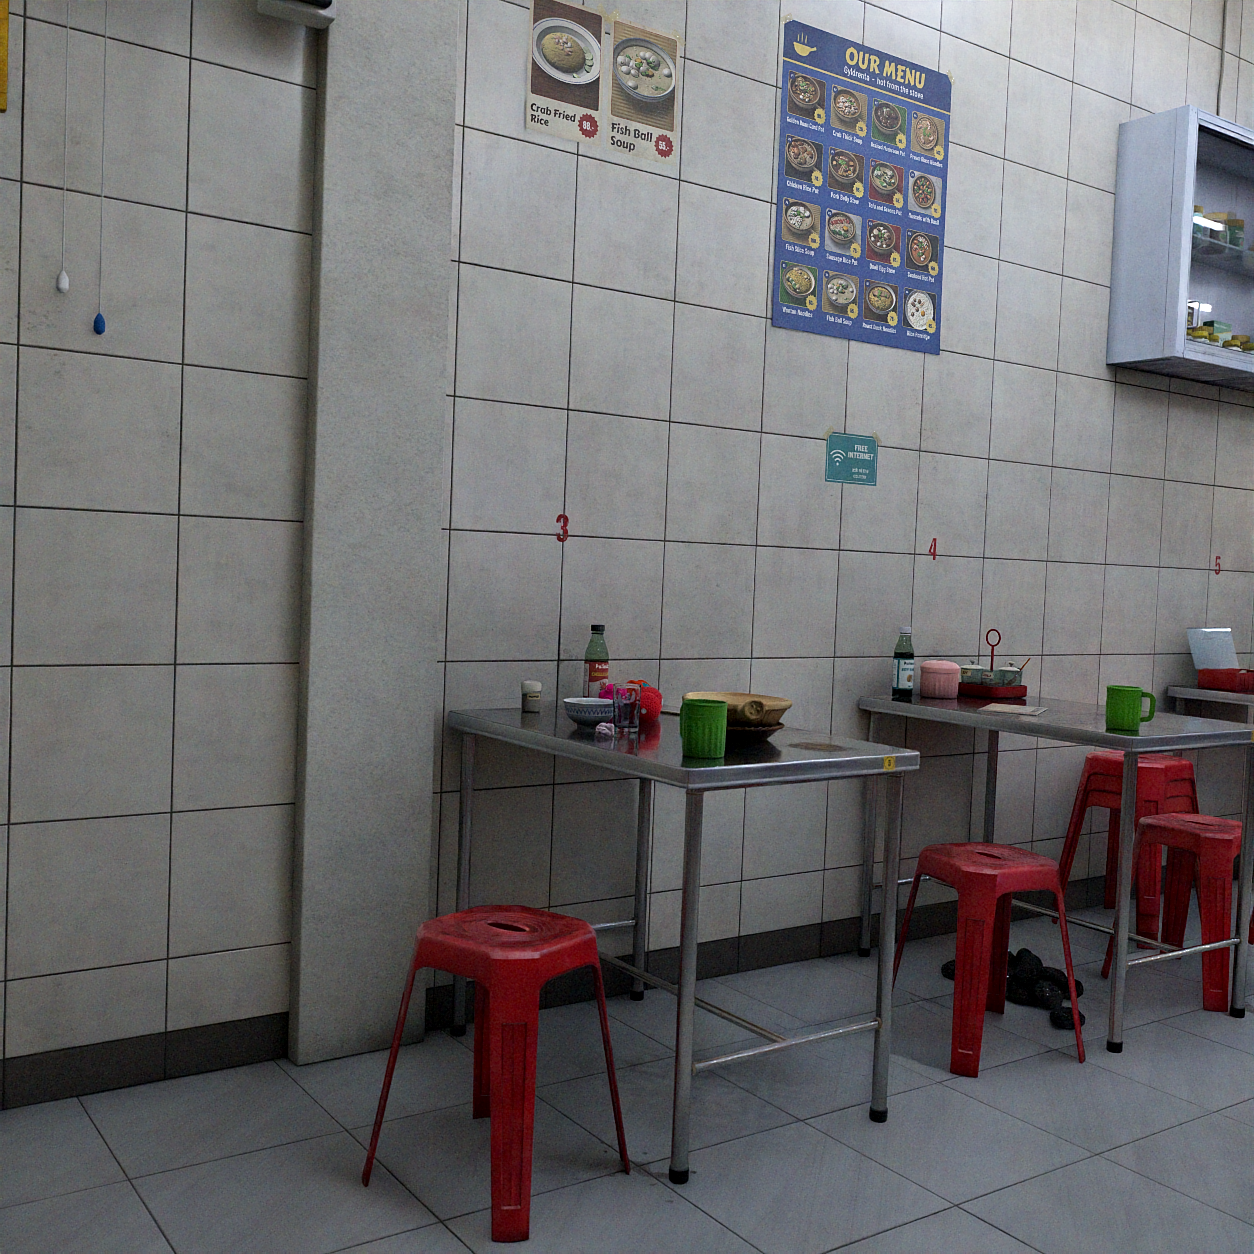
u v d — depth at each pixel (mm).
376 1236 2118
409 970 2288
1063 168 4147
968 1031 2911
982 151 3932
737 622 3497
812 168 3551
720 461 3433
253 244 2706
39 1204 2178
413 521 2880
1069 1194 2359
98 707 2585
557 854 3216
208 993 2743
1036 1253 2148
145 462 2609
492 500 3056
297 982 2802
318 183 2742
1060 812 4327
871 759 2529
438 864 3034
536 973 2184
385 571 2849
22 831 2519
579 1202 2257
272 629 2776
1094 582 4359
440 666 3005
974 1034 2903
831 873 3748
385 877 2891
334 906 2827
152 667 2639
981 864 2982
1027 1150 2533
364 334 2791
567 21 3094
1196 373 4466
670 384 3328
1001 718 3321
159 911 2675
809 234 3558
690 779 2277
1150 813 4003
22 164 2453
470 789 2994
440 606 2997
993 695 3804
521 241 3060
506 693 3109
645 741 2601
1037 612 4201
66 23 2480
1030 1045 3105
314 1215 2177
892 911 2617
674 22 3270
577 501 3189
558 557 3168
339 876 2830
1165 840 3556
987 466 4025
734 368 3441
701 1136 2537
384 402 2825
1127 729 3140
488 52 2984
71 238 2507
